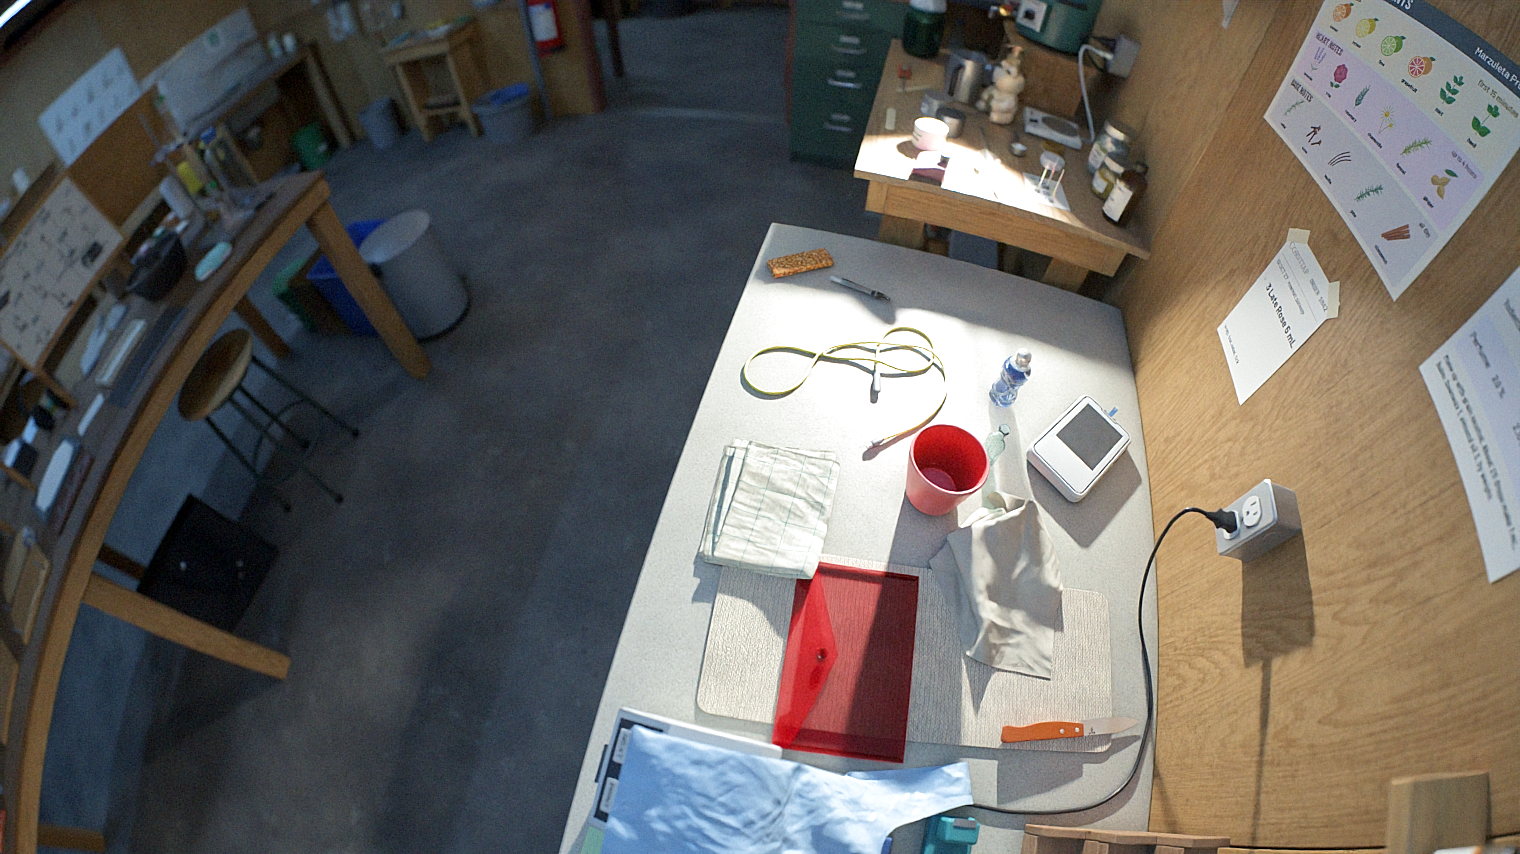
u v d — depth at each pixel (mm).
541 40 2052
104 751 1030
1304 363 463
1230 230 609
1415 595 282
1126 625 702
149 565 987
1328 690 366
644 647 672
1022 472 799
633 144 2455
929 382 862
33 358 469
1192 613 631
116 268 779
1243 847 421
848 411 831
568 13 2041
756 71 2916
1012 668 670
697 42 3185
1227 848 432
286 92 2278
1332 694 359
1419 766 232
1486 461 212
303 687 1288
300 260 1739
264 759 1175
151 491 1529
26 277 391
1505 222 154
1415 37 176
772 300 926
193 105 1586
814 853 513
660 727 507
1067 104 1080
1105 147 900
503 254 2066
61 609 508
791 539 727
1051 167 951
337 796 1169
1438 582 257
